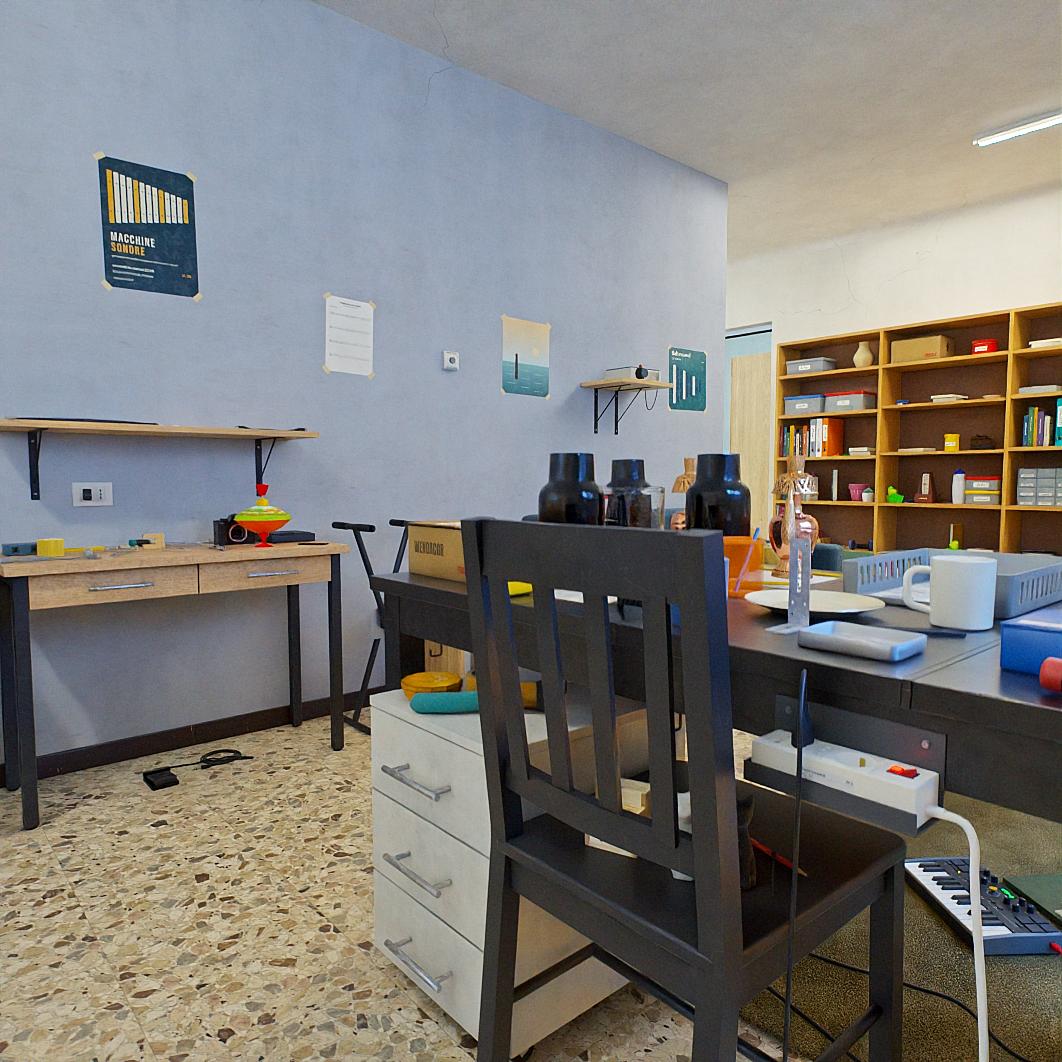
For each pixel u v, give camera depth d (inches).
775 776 32.06
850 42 125.47
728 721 30.92
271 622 115.88
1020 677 30.39
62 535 97.09
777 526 59.82
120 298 99.94
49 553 88.41
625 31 122.34
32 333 93.79
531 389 147.61
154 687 105.36
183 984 57.46
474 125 135.43
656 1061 49.85
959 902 64.75
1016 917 62.35
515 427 145.53
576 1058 50.11
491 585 39.78
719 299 185.90
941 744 29.34
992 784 28.14
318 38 115.67
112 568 85.30
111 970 59.10
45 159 93.68
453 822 49.19
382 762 55.85
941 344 195.80
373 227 123.49
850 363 224.36
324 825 83.75
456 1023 53.33
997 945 59.84
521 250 144.09
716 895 31.48
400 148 125.94
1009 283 193.07
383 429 126.75
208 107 105.82
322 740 110.88
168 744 106.55
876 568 53.04
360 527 111.36
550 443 151.72
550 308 149.74
